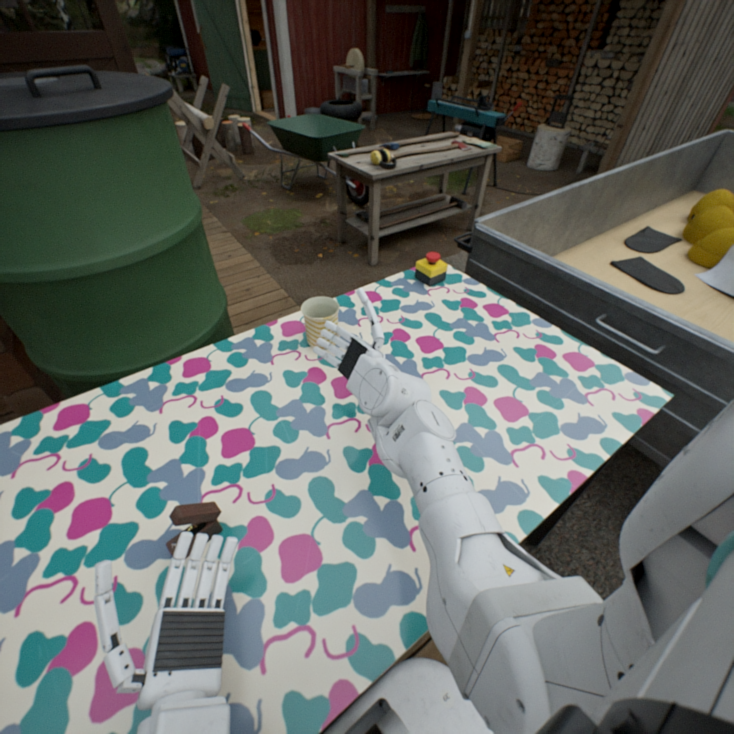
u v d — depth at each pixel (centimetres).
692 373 93.2
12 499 62.7
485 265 135.2
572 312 113.9
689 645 8.6
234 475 66.2
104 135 73.6
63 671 46.5
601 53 461.6
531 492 64.3
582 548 134.3
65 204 74.6
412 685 78.0
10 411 155.1
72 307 87.3
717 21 338.2
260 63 704.2
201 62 823.9
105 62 219.3
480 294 108.9
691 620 9.6
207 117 356.3
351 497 63.4
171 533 58.8
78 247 80.0
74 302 86.6
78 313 88.6
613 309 103.2
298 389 81.2
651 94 343.8
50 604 51.7
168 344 105.1
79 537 58.3
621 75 449.2
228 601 52.2
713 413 92.9
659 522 18.2
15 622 50.2
